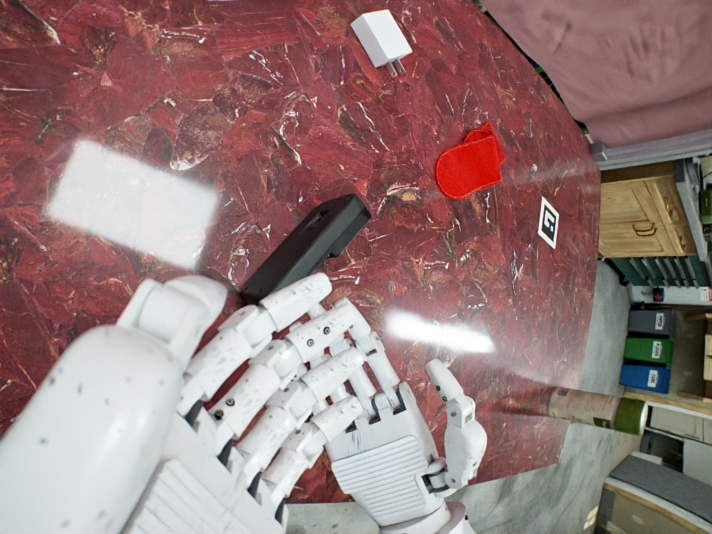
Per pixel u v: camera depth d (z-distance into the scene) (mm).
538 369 612
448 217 469
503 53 582
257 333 138
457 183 477
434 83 465
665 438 4388
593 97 671
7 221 203
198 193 294
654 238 1820
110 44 240
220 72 301
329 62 370
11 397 202
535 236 603
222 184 306
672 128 660
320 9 363
